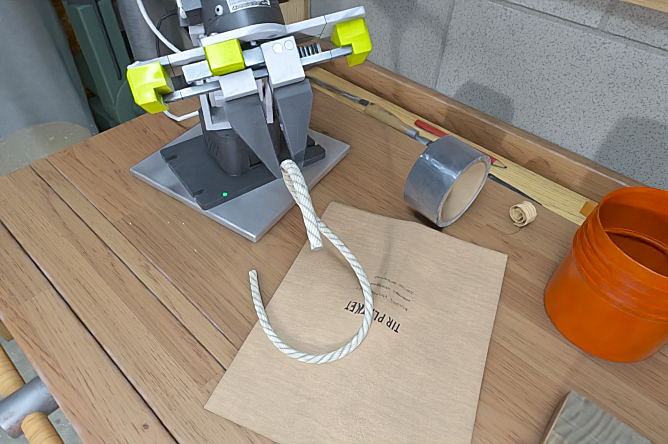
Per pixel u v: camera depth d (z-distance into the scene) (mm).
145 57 1105
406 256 490
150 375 402
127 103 1295
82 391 391
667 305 352
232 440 367
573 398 376
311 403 383
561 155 639
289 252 503
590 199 643
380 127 673
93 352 416
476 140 722
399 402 386
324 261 489
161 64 293
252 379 398
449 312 449
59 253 494
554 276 452
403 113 781
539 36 598
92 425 372
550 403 395
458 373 407
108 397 388
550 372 414
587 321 408
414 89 754
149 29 1059
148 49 1089
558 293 435
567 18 565
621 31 533
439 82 742
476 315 449
